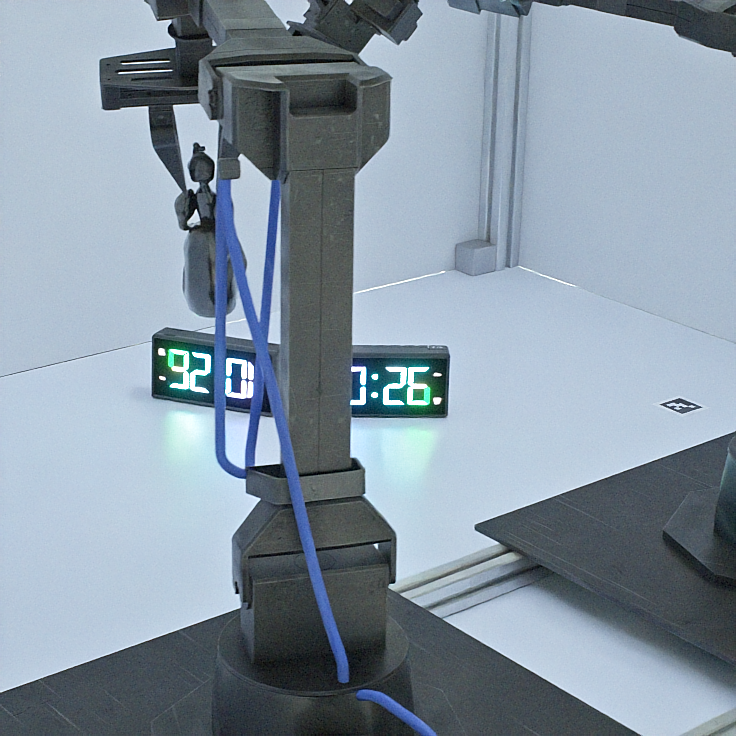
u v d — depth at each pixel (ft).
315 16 4.706
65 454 5.593
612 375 6.359
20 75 5.918
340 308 3.463
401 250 7.275
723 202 6.610
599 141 7.040
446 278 7.382
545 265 7.434
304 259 3.406
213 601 4.707
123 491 5.343
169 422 5.858
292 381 3.484
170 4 4.055
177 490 5.359
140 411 5.942
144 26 6.173
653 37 6.706
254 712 3.603
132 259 6.430
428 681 4.117
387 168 7.094
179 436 5.749
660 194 6.847
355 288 7.173
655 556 4.747
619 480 5.209
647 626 4.629
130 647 4.233
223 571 4.870
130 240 6.400
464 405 6.057
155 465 5.529
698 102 6.602
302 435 3.530
